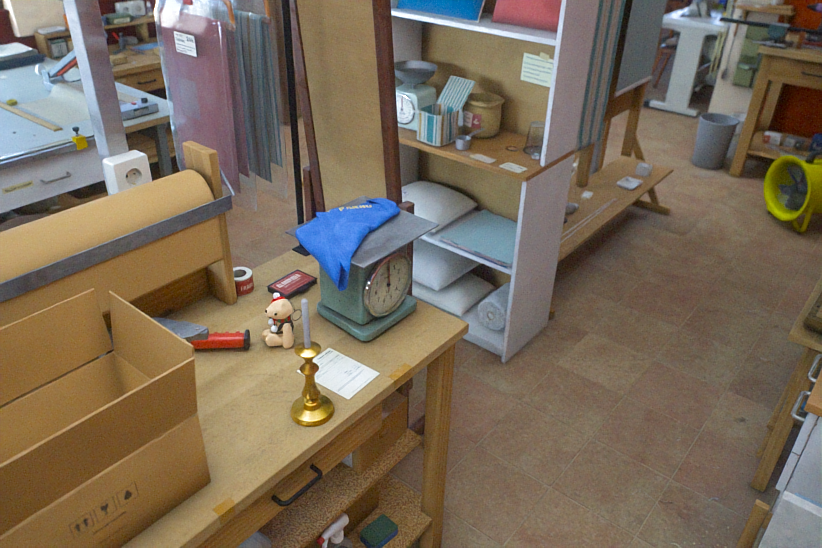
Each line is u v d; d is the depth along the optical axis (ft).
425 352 4.985
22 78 10.551
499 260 8.752
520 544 6.862
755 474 7.499
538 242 8.817
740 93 16.390
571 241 10.399
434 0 8.288
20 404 3.699
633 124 13.207
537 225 8.602
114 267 4.377
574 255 12.023
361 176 6.413
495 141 8.852
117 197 4.457
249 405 4.454
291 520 5.176
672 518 7.185
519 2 7.786
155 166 15.001
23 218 9.339
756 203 14.118
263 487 3.927
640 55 11.633
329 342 5.060
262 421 4.330
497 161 8.253
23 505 2.940
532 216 8.386
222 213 5.037
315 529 5.112
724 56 16.289
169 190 4.647
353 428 4.632
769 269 11.771
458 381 9.006
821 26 14.141
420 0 8.436
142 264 4.535
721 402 8.780
